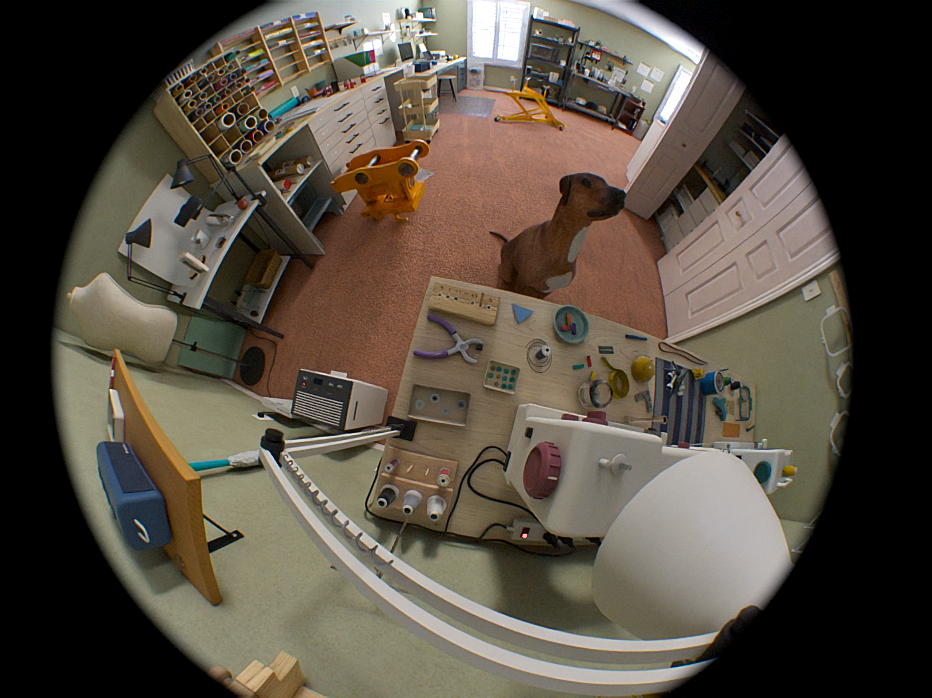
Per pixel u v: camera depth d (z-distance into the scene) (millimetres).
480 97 2286
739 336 600
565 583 277
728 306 696
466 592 257
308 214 1333
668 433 456
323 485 526
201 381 888
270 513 302
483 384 490
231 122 408
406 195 1348
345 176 1101
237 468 383
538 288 996
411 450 474
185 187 480
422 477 447
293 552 234
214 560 117
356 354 1301
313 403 775
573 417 318
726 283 698
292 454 149
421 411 490
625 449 193
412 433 477
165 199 376
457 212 1534
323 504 91
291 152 938
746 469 50
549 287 921
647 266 1432
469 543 430
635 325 1314
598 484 187
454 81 2028
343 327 1342
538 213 1532
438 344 526
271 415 985
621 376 486
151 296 524
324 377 797
